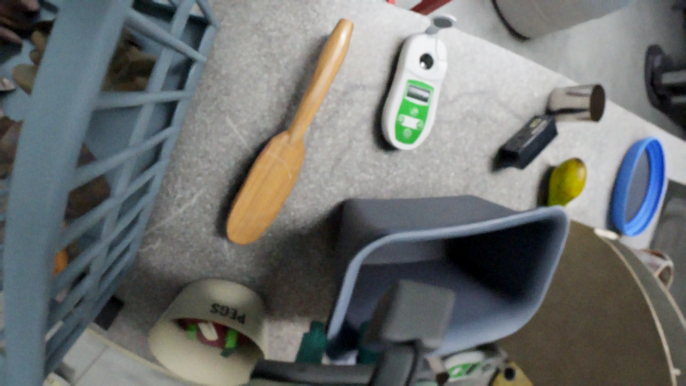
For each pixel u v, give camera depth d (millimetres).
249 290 256
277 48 318
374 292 194
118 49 259
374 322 61
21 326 62
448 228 136
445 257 231
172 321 237
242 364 193
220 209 289
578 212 196
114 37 86
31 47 360
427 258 236
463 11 1140
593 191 196
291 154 259
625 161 180
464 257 216
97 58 82
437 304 54
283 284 259
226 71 320
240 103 311
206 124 311
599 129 217
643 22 845
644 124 184
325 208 274
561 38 1012
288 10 325
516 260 142
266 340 193
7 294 66
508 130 256
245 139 302
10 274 68
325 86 263
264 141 299
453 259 224
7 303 65
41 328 64
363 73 299
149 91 186
